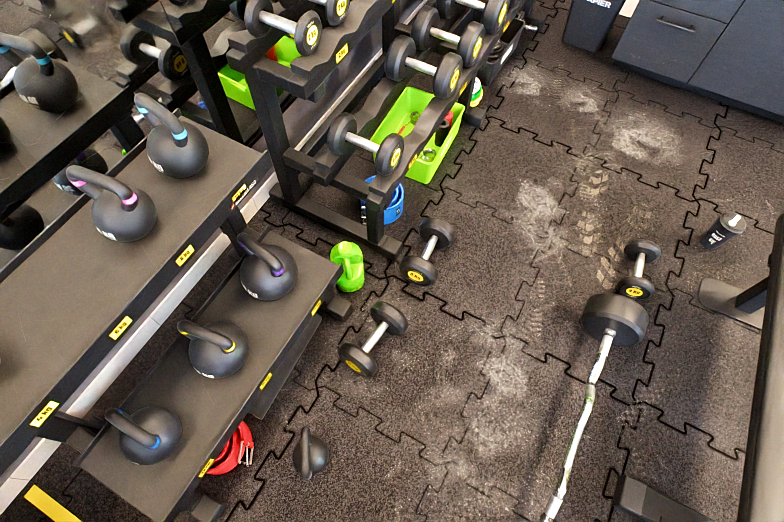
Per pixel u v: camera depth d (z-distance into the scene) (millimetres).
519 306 1804
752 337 1751
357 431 1577
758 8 1925
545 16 2574
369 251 1917
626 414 1612
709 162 2161
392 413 1607
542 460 1538
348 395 1635
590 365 1694
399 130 2236
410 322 1768
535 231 1970
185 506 1364
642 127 2265
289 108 1897
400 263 1772
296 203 1953
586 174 2121
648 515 1412
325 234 1954
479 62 1855
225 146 1213
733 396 1644
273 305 1473
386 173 1515
